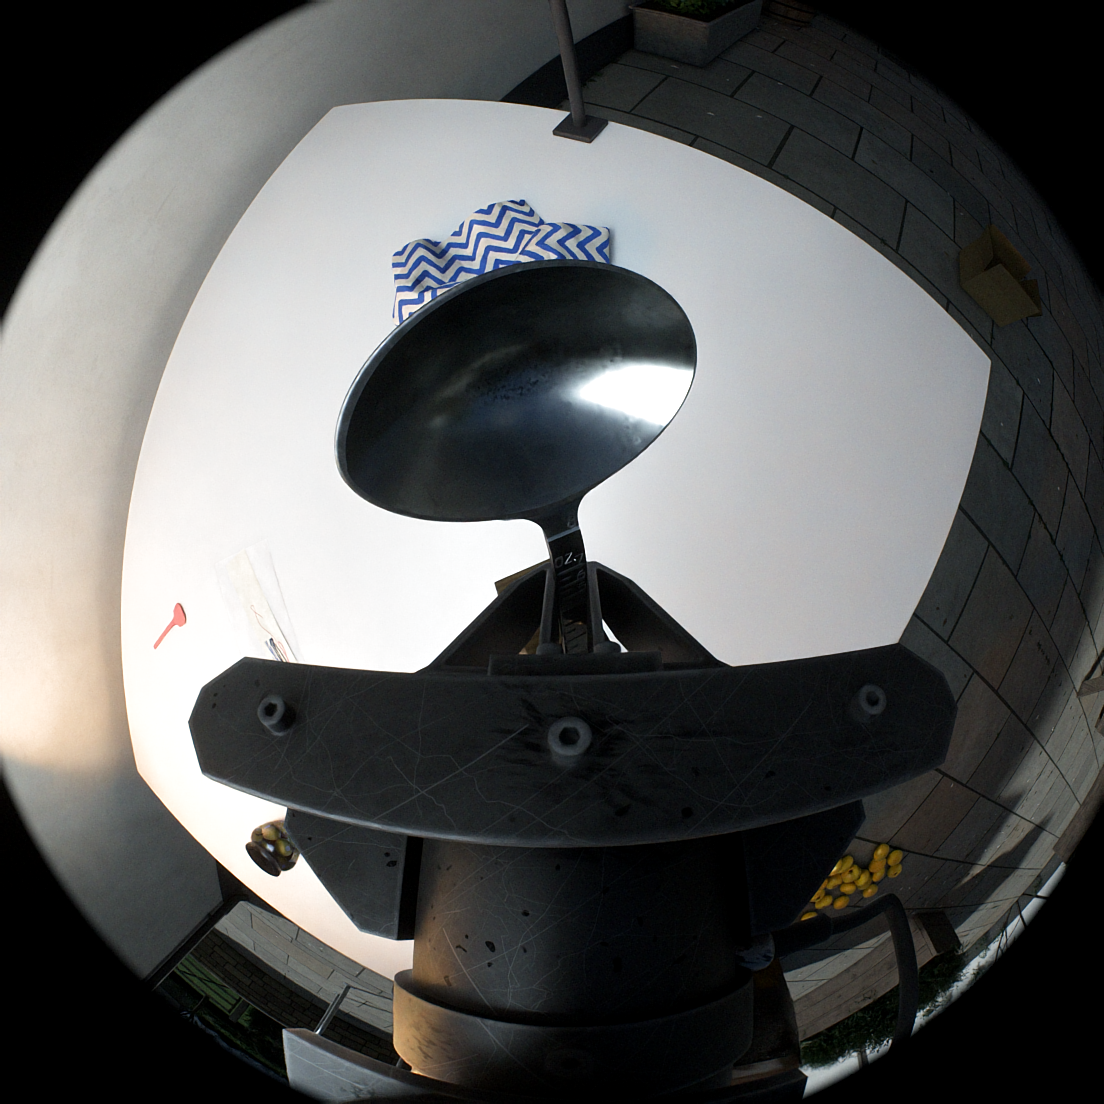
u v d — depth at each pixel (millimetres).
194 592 569
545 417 102
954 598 1135
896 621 433
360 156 442
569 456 101
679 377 94
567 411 102
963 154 677
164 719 645
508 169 425
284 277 482
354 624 524
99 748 638
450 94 704
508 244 427
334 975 2038
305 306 483
